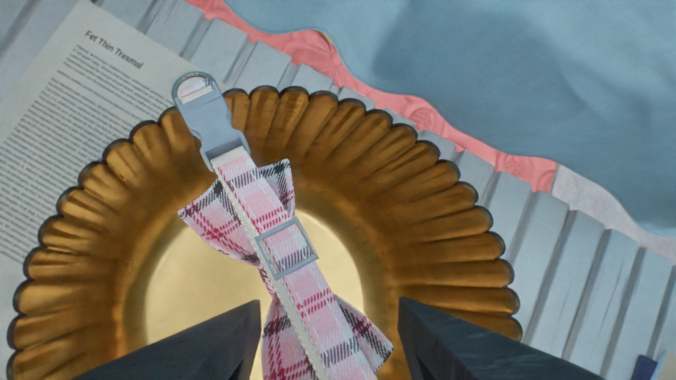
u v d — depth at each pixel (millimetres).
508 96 409
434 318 120
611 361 501
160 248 409
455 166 292
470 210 303
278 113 314
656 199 483
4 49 436
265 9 432
